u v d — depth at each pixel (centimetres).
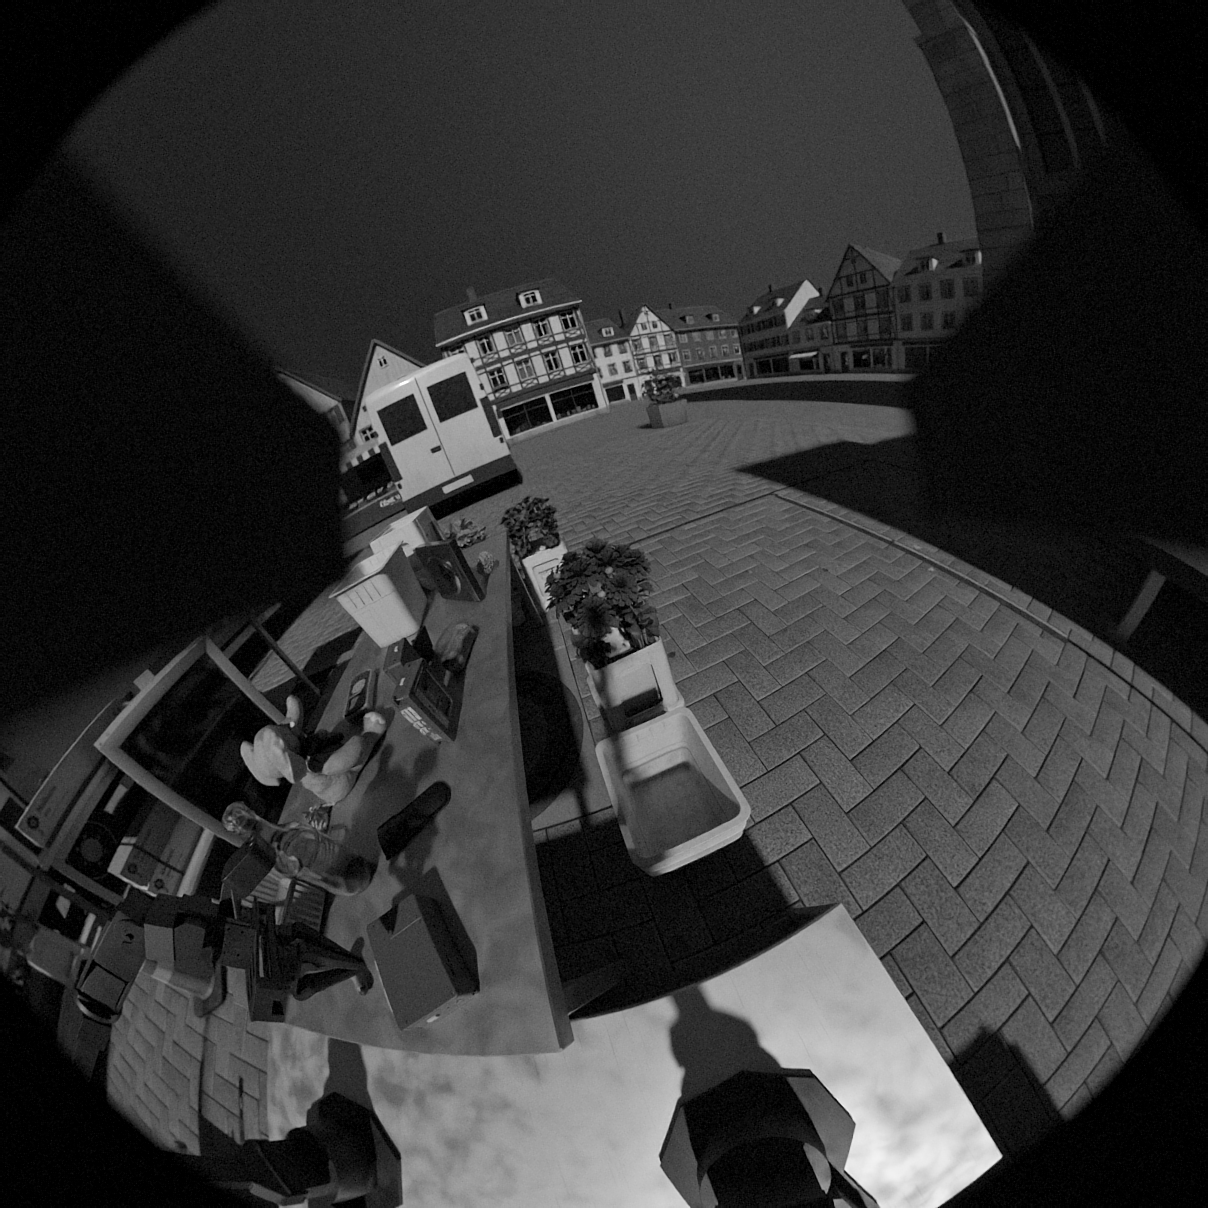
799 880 47.7
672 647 123.7
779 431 402.8
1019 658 56.4
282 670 216.1
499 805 37.2
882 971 14.3
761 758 76.6
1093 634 39.9
